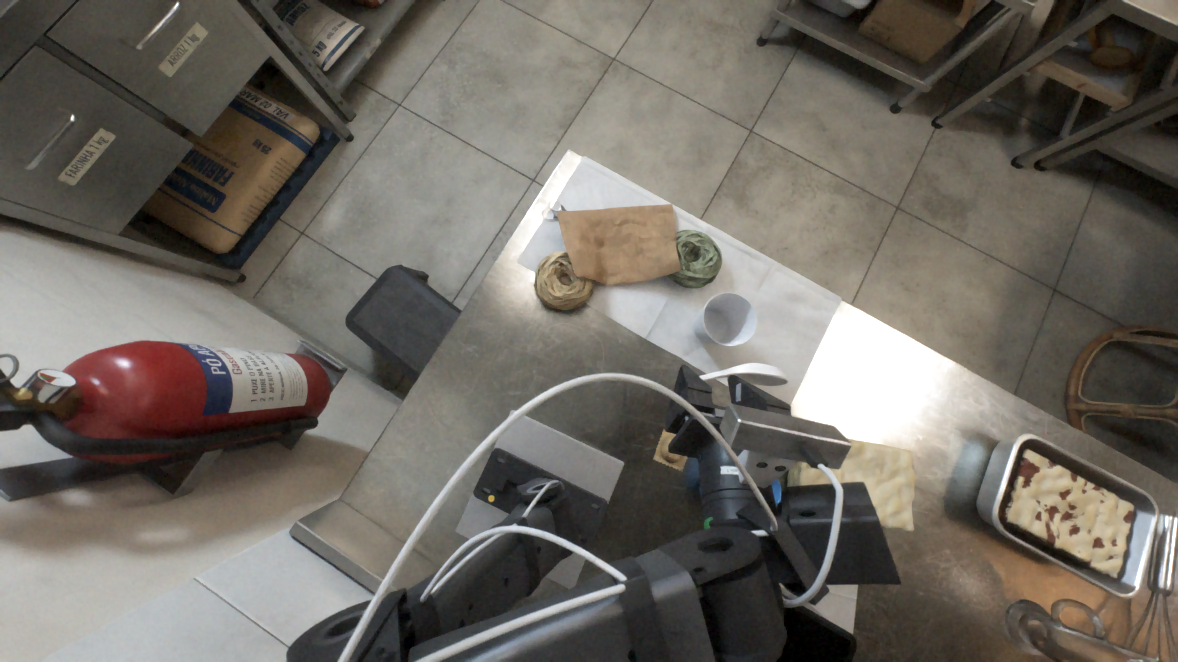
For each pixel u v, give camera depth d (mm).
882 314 1577
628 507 622
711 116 1727
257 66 1198
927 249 1627
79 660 295
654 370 661
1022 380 1536
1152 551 609
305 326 1549
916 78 1575
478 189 1657
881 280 1602
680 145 1701
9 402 349
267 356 617
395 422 642
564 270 653
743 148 1702
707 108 1736
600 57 1775
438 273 1591
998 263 1619
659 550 288
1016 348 1558
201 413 473
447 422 643
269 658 371
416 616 284
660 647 236
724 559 260
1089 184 1685
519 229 703
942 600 603
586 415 647
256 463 639
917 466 637
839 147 1706
